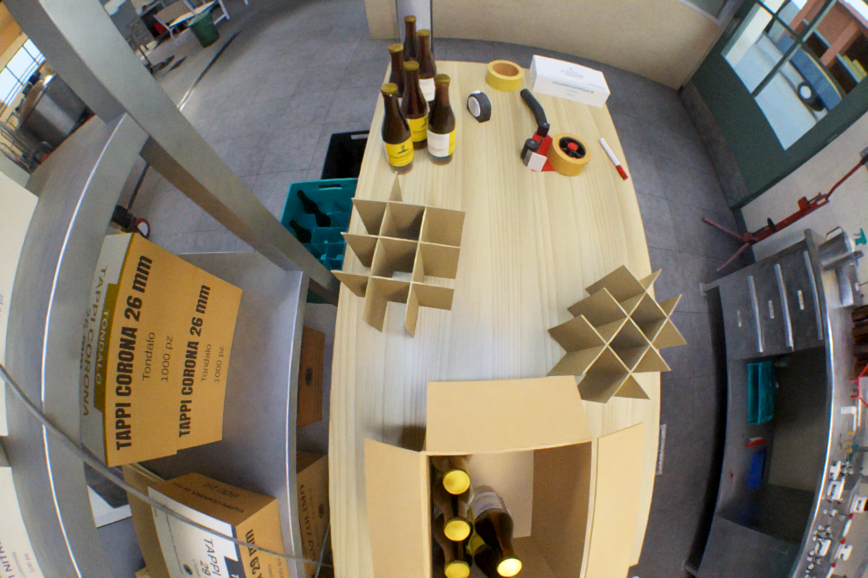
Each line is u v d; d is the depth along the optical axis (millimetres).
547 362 549
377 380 534
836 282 588
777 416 1113
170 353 271
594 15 1576
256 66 1973
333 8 2265
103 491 727
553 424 309
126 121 101
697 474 1214
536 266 596
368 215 506
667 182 1700
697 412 1314
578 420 311
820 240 636
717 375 1368
